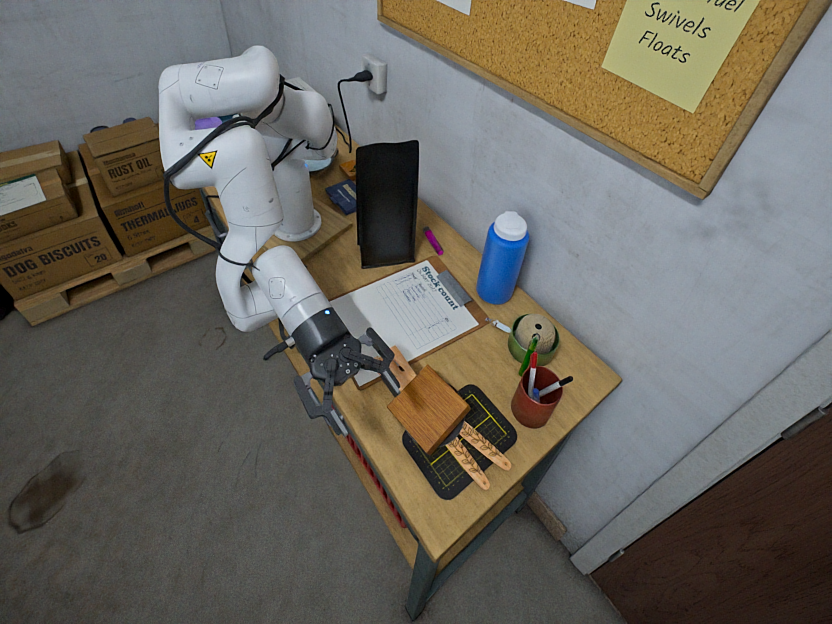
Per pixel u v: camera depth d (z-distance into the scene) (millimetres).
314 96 856
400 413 756
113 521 1384
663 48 602
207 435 1580
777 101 537
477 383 876
